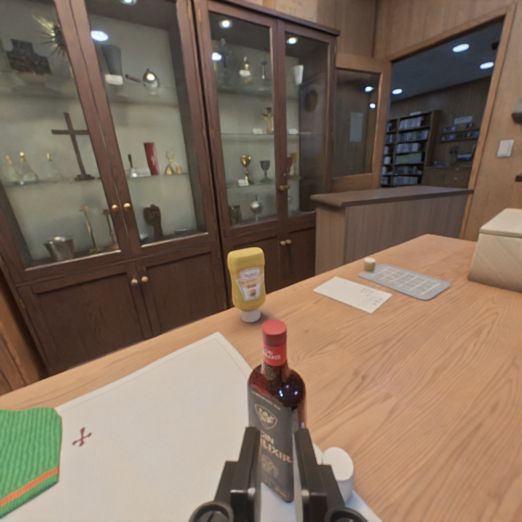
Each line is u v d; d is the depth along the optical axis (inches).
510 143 73.94
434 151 264.68
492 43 151.30
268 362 7.64
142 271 57.86
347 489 8.51
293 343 17.00
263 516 8.67
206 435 11.45
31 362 51.12
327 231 63.30
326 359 15.42
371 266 26.15
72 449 11.25
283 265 81.75
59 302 50.84
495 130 76.30
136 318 60.26
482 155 80.16
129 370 15.62
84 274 51.69
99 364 16.30
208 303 70.25
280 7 62.34
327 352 15.99
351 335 17.39
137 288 58.23
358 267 28.37
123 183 51.30
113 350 59.23
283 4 62.54
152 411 12.79
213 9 52.10
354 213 53.85
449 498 8.82
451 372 13.90
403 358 15.09
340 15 88.68
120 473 10.21
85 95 44.65
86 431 12.01
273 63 62.20
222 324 19.62
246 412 12.40
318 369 14.72
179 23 49.64
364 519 2.53
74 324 53.34
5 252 44.21
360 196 58.59
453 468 9.65
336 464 8.84
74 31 41.84
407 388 13.12
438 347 15.77
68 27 41.34
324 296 22.71
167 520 8.73
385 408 12.15
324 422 11.69
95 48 43.96
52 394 14.25
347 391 13.18
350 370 14.49
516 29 68.26
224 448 10.87
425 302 20.71
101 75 45.27
